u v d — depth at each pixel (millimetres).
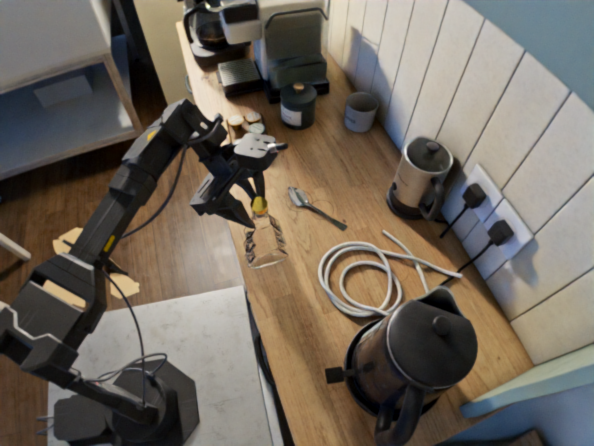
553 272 520
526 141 507
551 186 484
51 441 633
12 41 1252
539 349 586
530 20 142
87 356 735
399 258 732
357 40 930
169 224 1833
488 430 862
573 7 120
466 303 679
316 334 646
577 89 132
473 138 622
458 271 709
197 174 2019
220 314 797
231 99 1004
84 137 1866
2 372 1388
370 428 559
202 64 1081
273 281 703
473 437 949
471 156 642
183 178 2002
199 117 473
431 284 701
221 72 1003
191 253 1743
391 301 682
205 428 667
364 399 572
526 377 517
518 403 718
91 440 634
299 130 935
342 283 694
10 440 1236
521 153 523
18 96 2101
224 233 1808
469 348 417
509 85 505
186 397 690
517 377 581
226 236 1798
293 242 751
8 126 1937
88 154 2109
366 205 805
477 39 538
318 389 594
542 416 646
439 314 442
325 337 643
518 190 551
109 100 2040
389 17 752
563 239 486
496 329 649
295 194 810
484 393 585
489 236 607
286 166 865
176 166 2052
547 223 511
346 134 929
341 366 615
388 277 698
